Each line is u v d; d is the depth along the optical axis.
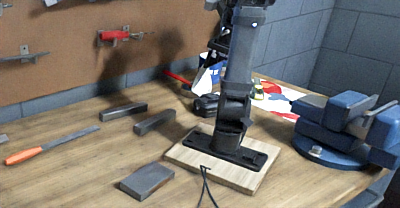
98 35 1.089
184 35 1.286
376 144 0.752
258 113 1.066
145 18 1.160
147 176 0.787
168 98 1.175
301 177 0.799
